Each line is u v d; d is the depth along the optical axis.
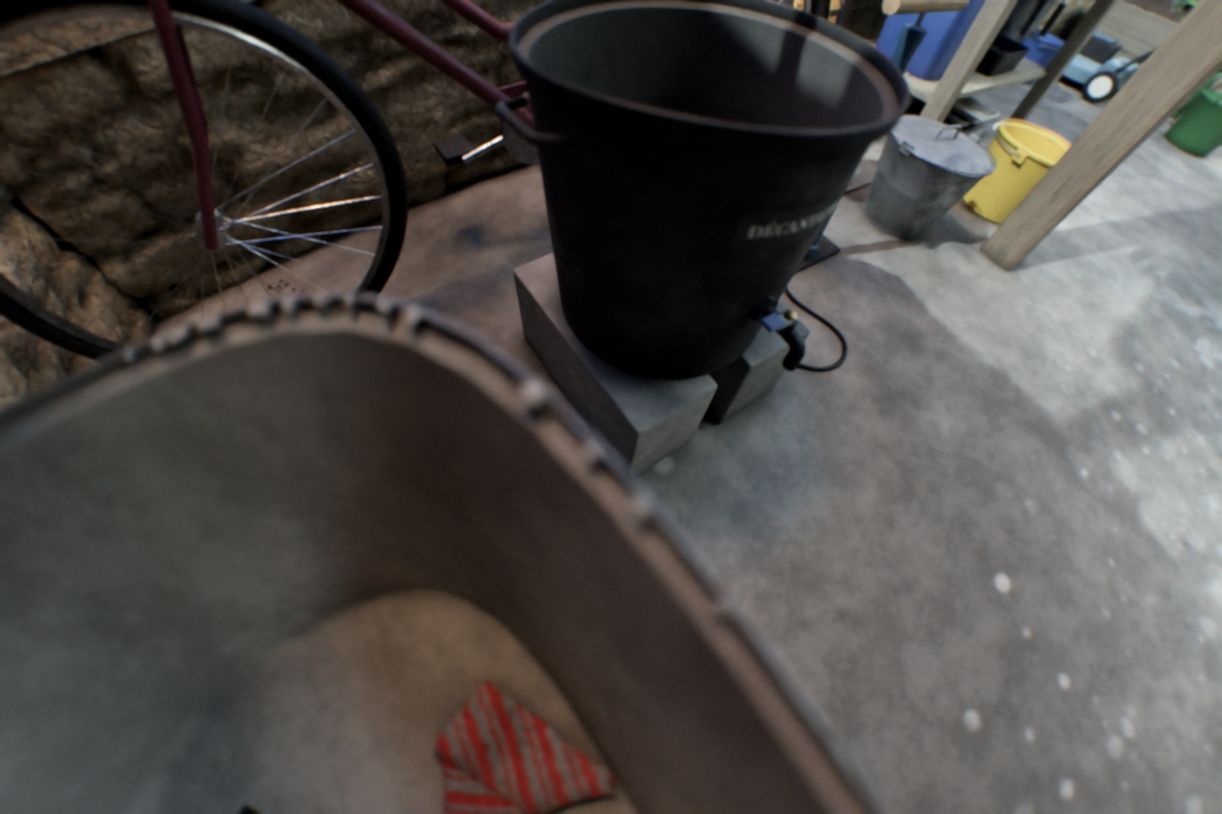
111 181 0.693
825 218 0.427
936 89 1.107
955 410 0.880
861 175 1.302
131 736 0.289
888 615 0.674
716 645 0.167
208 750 0.320
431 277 1.019
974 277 1.105
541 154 0.443
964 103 1.528
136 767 0.288
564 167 0.405
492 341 0.927
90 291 0.750
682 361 0.606
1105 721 0.576
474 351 0.228
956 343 0.976
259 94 0.744
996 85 1.260
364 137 0.636
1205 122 1.644
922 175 0.968
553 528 0.240
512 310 0.969
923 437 0.844
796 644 0.655
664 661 0.204
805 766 0.145
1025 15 1.286
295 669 0.359
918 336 0.980
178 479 0.254
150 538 0.261
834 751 0.138
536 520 0.251
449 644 0.381
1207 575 0.693
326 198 0.975
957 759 0.562
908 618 0.671
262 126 0.789
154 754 0.301
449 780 0.319
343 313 0.240
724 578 0.708
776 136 0.289
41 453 0.204
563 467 0.207
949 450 0.830
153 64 0.602
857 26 1.423
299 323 0.238
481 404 0.230
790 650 0.651
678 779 0.234
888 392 0.896
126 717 0.287
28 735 0.236
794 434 0.841
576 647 0.289
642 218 0.398
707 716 0.188
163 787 0.299
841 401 0.880
